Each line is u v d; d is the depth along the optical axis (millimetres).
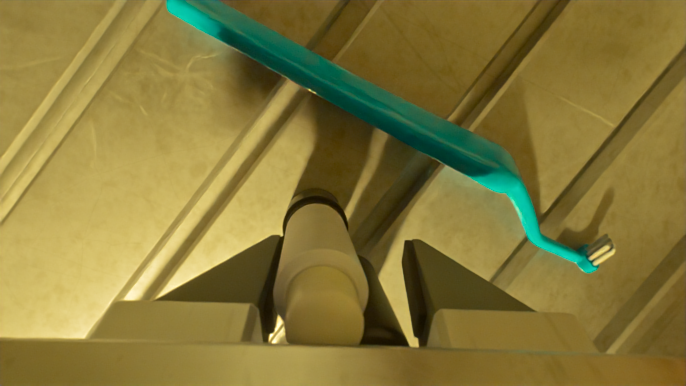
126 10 121
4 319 127
